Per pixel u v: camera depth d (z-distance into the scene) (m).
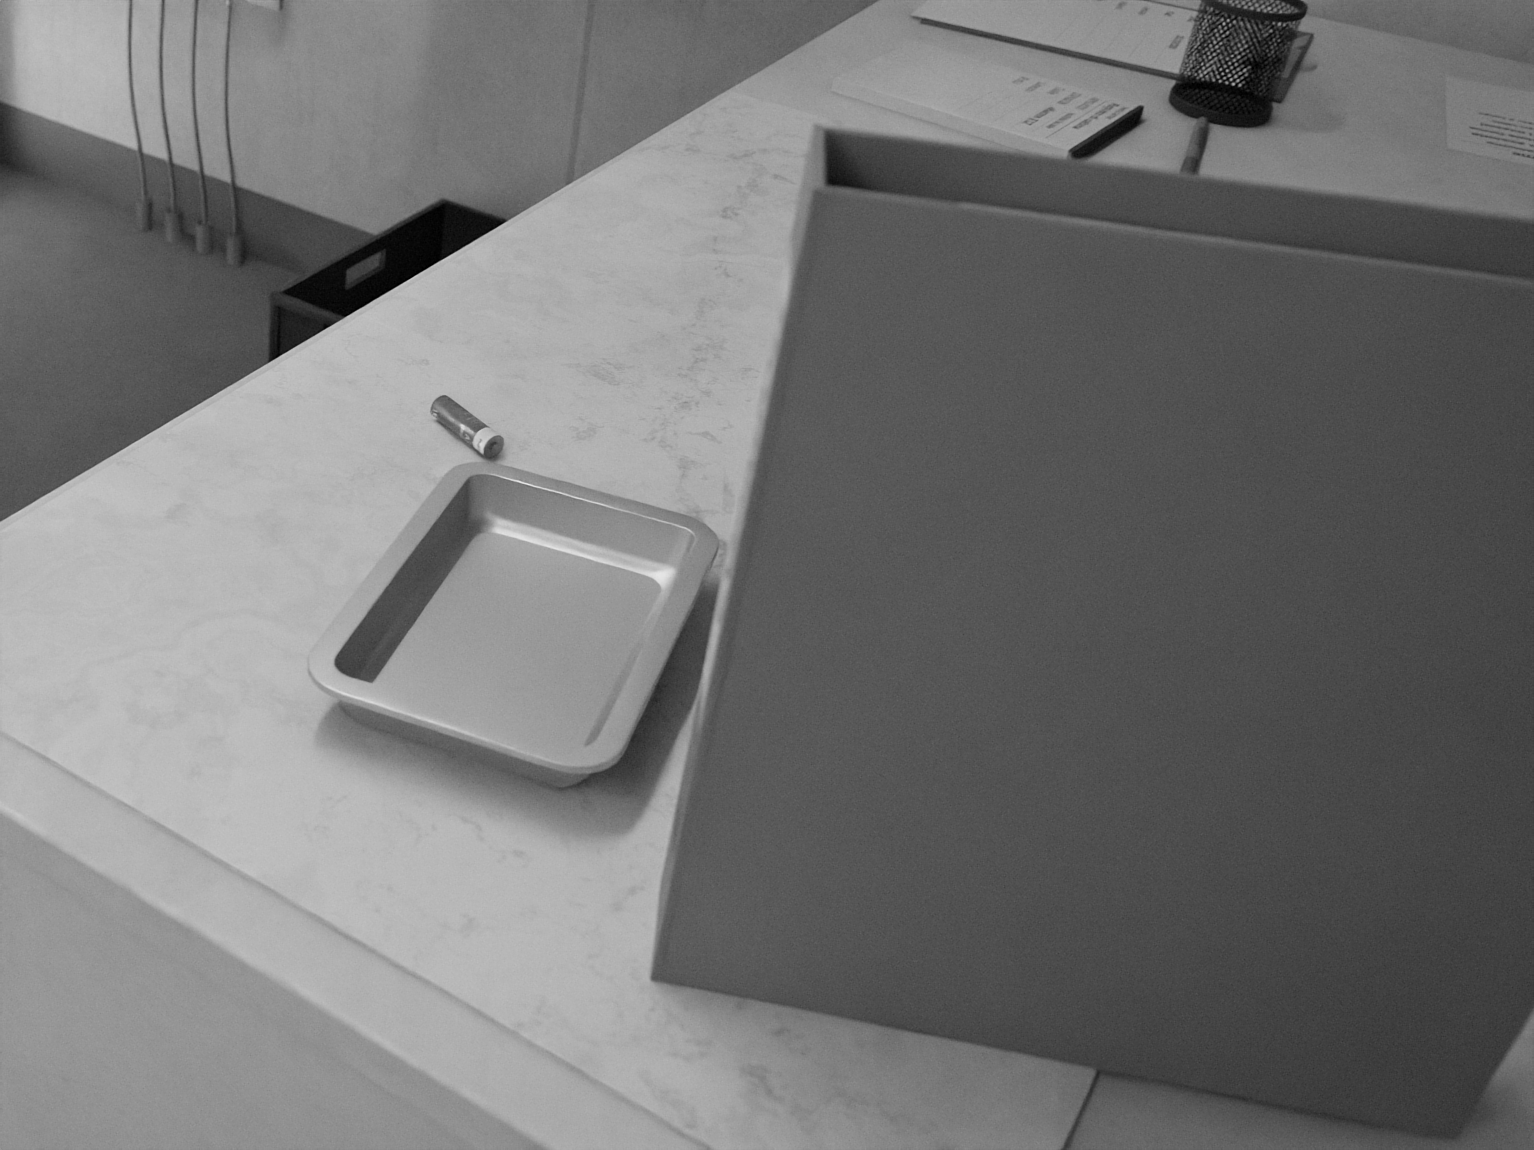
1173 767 0.554
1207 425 0.492
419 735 0.743
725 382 1.039
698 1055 0.622
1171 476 0.503
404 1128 0.653
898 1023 0.635
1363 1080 0.604
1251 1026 0.602
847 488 0.526
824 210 0.483
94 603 0.821
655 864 0.700
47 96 2.927
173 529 0.876
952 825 0.583
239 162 2.738
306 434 0.960
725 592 0.572
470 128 2.459
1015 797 0.572
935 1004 0.626
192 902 0.671
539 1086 0.610
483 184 2.485
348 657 0.765
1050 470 0.509
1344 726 0.533
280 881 0.680
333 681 0.737
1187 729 0.545
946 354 0.497
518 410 0.996
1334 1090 0.609
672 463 0.958
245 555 0.861
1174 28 1.683
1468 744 0.528
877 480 0.523
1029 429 0.504
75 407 2.385
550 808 0.723
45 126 2.959
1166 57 1.606
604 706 0.775
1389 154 1.439
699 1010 0.639
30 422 2.345
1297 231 0.506
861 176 0.524
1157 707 0.544
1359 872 0.560
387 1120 0.657
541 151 2.406
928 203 0.476
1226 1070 0.615
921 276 0.487
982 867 0.590
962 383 0.501
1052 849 0.580
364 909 0.670
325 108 2.594
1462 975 0.573
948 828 0.584
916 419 0.510
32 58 2.911
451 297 1.111
